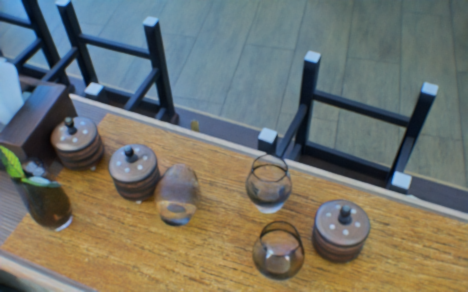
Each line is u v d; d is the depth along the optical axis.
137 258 0.803
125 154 0.807
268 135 0.974
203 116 1.564
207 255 0.803
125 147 0.809
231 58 2.860
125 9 3.220
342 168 1.369
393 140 2.412
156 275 0.783
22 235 0.838
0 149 0.748
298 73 2.757
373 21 3.058
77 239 0.830
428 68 2.754
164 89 1.407
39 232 0.841
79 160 0.882
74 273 0.789
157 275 0.783
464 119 2.491
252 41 2.959
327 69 2.773
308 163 1.385
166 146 0.961
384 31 2.988
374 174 1.329
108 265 0.797
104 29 3.081
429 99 1.052
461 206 1.316
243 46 2.930
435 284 0.760
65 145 0.861
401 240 0.812
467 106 2.551
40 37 1.447
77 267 0.796
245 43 2.949
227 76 2.757
